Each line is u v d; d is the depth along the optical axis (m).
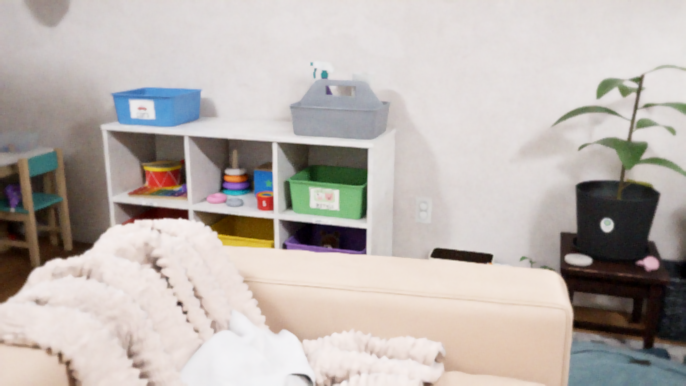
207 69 2.964
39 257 3.209
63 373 0.949
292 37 2.804
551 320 1.337
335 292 1.435
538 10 2.483
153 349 1.074
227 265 1.386
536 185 2.650
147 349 1.064
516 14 2.510
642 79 2.166
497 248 2.765
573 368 1.930
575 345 2.108
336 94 2.809
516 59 2.551
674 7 2.344
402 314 1.405
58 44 3.172
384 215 2.696
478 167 2.703
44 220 3.476
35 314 0.985
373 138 2.489
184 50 2.975
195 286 1.271
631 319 2.578
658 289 2.157
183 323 1.182
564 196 2.627
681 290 2.363
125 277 1.123
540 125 2.586
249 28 2.853
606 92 2.055
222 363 1.168
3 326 0.964
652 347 2.211
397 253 2.909
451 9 2.578
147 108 2.722
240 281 1.400
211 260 1.360
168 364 1.076
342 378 1.281
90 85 3.175
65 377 0.953
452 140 2.707
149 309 1.118
